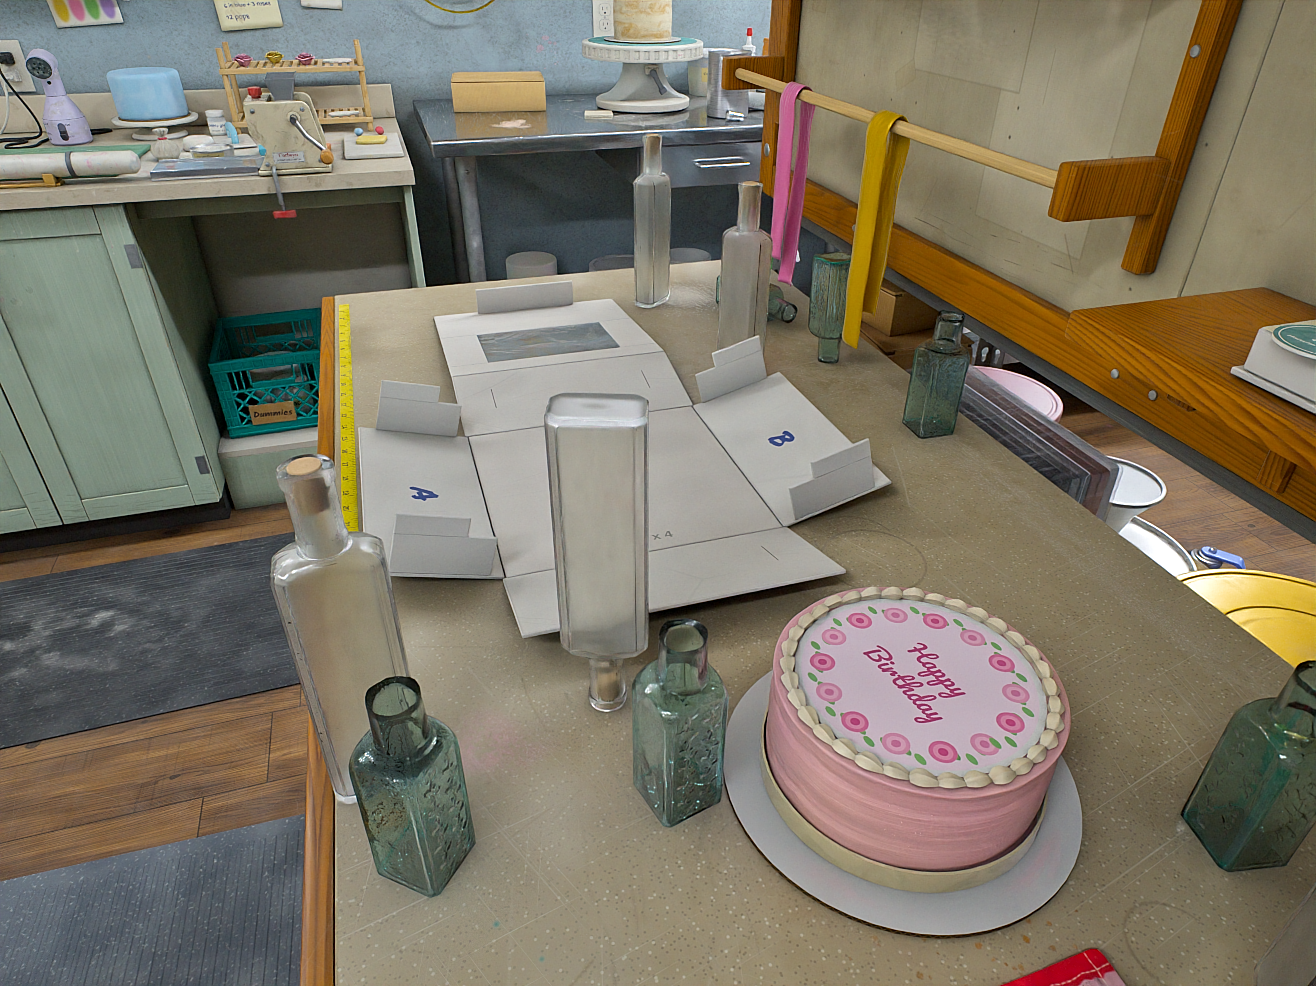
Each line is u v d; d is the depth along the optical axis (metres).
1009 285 0.792
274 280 2.541
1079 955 0.409
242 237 2.454
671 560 0.657
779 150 1.002
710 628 0.607
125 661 1.833
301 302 2.597
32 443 1.961
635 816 0.476
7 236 1.738
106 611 1.968
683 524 0.710
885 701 0.448
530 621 0.574
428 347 1.018
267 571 2.097
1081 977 0.400
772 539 0.683
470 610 0.621
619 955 0.411
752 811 0.476
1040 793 0.428
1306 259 0.541
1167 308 0.532
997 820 0.415
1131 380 0.670
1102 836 0.469
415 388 0.785
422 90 2.428
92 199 1.731
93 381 1.936
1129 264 0.649
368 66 2.358
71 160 1.710
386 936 0.418
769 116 1.195
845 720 0.437
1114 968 0.408
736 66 1.103
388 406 0.786
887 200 0.857
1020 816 0.424
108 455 2.032
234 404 2.245
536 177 2.648
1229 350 0.477
